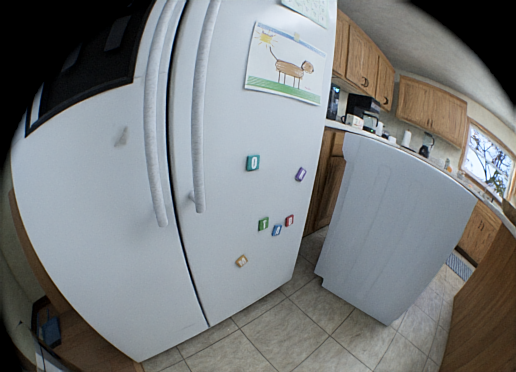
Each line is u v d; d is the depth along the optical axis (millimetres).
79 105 104
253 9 145
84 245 250
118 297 370
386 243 753
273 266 819
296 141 511
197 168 313
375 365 724
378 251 795
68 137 123
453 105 975
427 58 638
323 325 928
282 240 755
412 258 683
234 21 162
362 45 828
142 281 410
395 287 798
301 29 240
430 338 799
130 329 442
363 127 1227
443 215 510
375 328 907
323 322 942
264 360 758
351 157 685
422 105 1410
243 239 600
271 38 237
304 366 743
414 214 605
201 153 302
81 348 505
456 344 598
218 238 526
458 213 451
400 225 673
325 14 201
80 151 162
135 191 296
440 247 561
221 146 376
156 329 528
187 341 774
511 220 344
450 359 555
